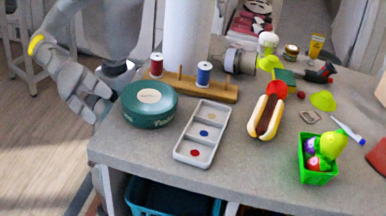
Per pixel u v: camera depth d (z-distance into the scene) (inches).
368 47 99.59
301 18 148.77
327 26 146.60
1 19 76.49
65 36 98.09
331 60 102.51
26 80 82.23
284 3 161.80
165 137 27.72
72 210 59.66
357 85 37.96
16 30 102.81
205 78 31.83
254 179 25.15
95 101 42.40
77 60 100.51
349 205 23.57
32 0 92.89
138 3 38.62
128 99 28.28
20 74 83.09
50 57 29.88
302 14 153.31
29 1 94.22
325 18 154.83
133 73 45.88
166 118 28.22
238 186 24.48
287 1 165.17
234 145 27.84
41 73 84.19
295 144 28.65
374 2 89.39
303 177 24.48
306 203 23.62
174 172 24.93
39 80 83.70
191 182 24.82
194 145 27.20
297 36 131.77
